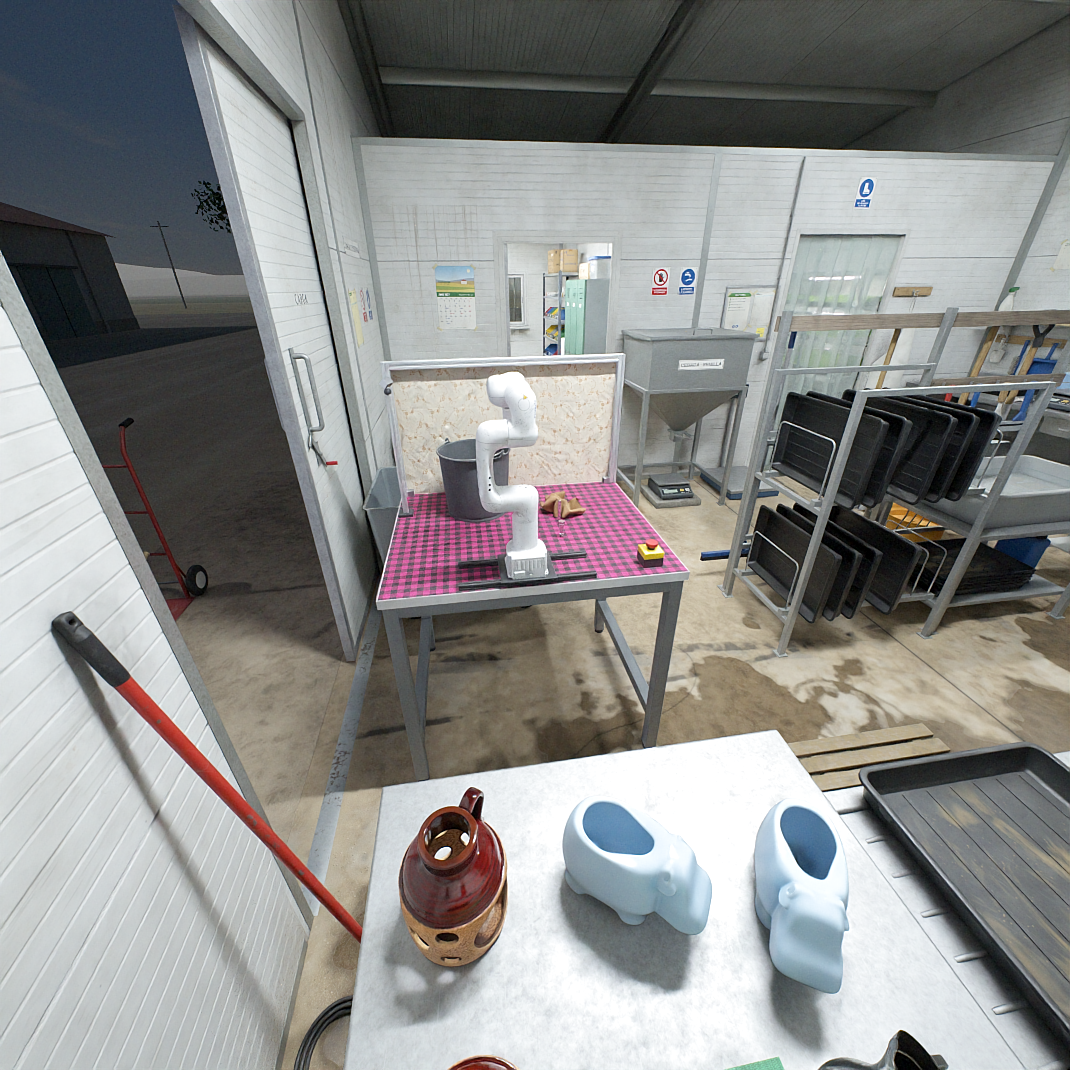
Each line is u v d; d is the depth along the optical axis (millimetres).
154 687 841
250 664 2451
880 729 2048
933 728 2050
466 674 2369
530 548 1464
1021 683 2272
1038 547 2690
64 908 633
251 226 1598
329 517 2210
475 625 2712
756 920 626
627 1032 534
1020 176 3929
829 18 3740
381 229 3436
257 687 2308
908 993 560
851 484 2059
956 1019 540
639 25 3742
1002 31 3965
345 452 2606
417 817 753
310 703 2215
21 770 590
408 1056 519
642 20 3689
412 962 591
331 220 2425
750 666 2395
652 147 3450
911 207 3914
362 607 2701
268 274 1712
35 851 600
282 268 1861
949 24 3858
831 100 4724
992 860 774
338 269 2491
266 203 1753
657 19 3682
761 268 3959
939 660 2417
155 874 805
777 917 560
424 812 760
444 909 538
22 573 613
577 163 3429
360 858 1609
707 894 582
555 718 2121
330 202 2430
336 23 2982
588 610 2825
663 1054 518
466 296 3721
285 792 1824
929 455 2024
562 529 1742
